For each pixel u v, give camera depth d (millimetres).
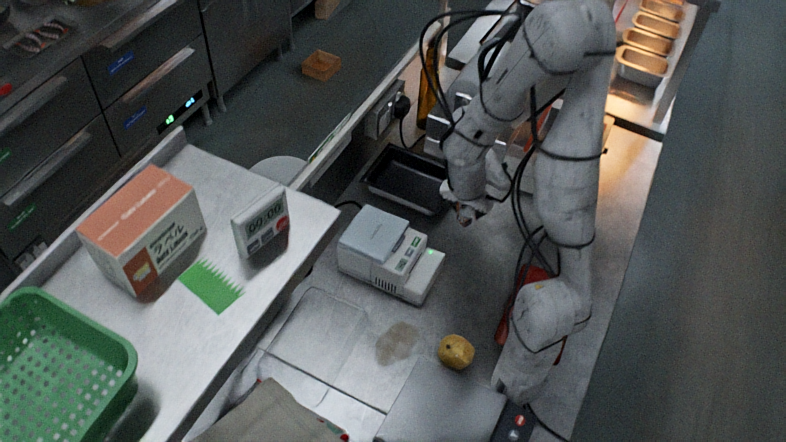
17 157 1871
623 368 2099
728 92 3211
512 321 970
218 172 785
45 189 2036
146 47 2229
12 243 1979
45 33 1943
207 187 767
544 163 803
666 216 2580
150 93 2353
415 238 1257
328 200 1389
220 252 701
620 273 1327
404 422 1028
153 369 601
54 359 601
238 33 2725
